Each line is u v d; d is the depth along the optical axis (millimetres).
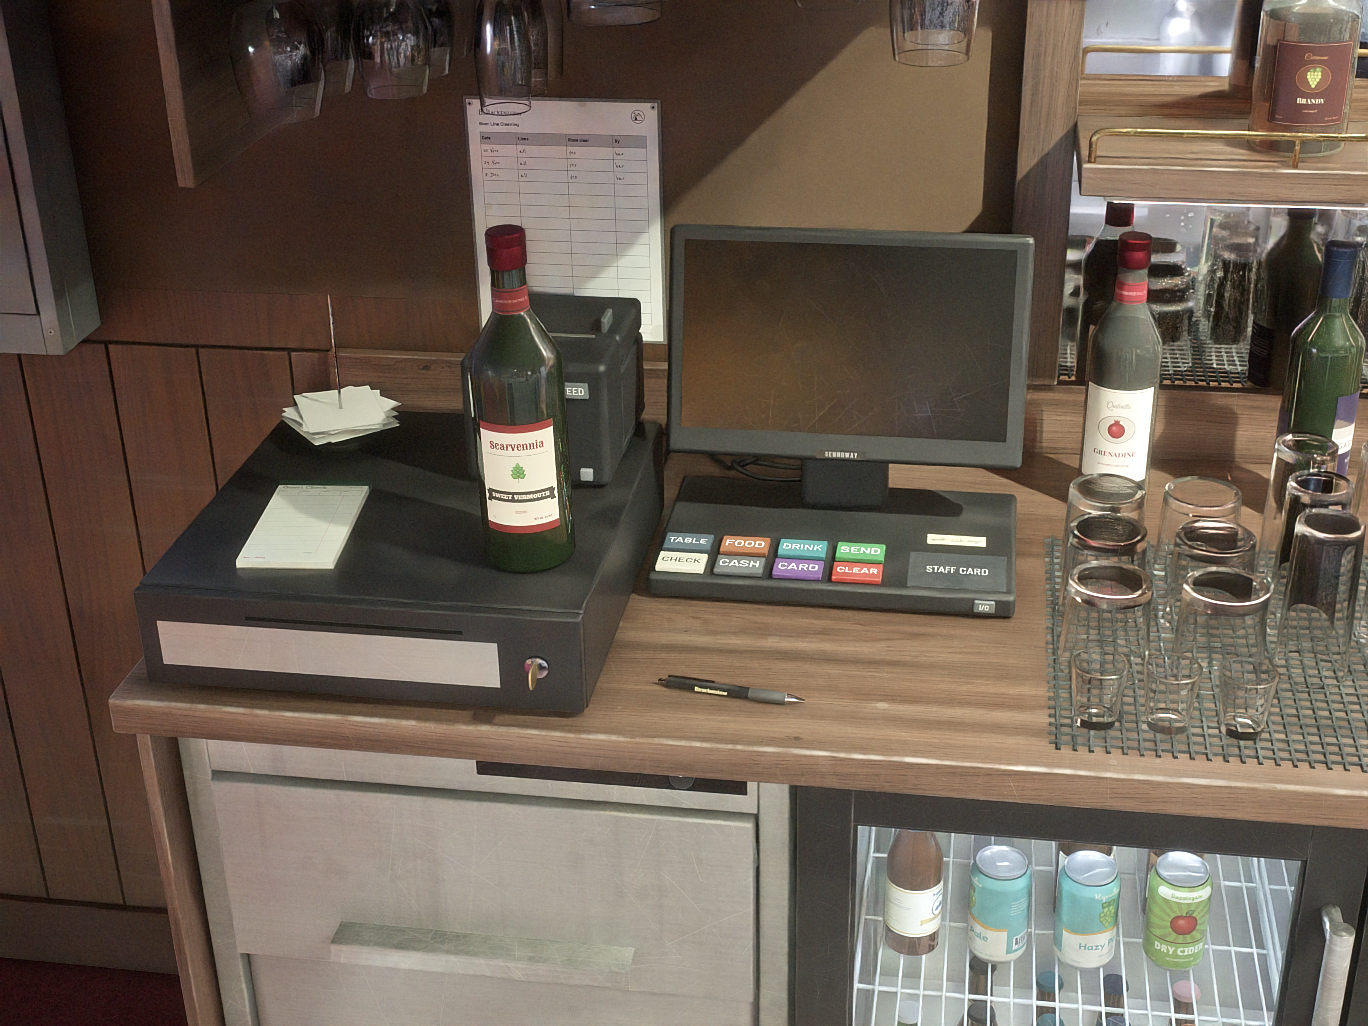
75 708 2553
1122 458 1954
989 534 1895
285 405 2289
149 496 2380
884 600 1803
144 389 2311
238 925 1889
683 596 1839
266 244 2196
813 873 1701
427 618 1627
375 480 1858
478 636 1627
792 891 1804
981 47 1962
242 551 1710
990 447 1851
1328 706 1643
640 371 1952
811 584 1811
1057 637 1763
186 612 1665
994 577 1812
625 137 2066
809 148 2040
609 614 1736
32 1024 2636
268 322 2242
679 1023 1871
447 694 1659
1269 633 1758
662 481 1992
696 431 1896
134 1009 2660
